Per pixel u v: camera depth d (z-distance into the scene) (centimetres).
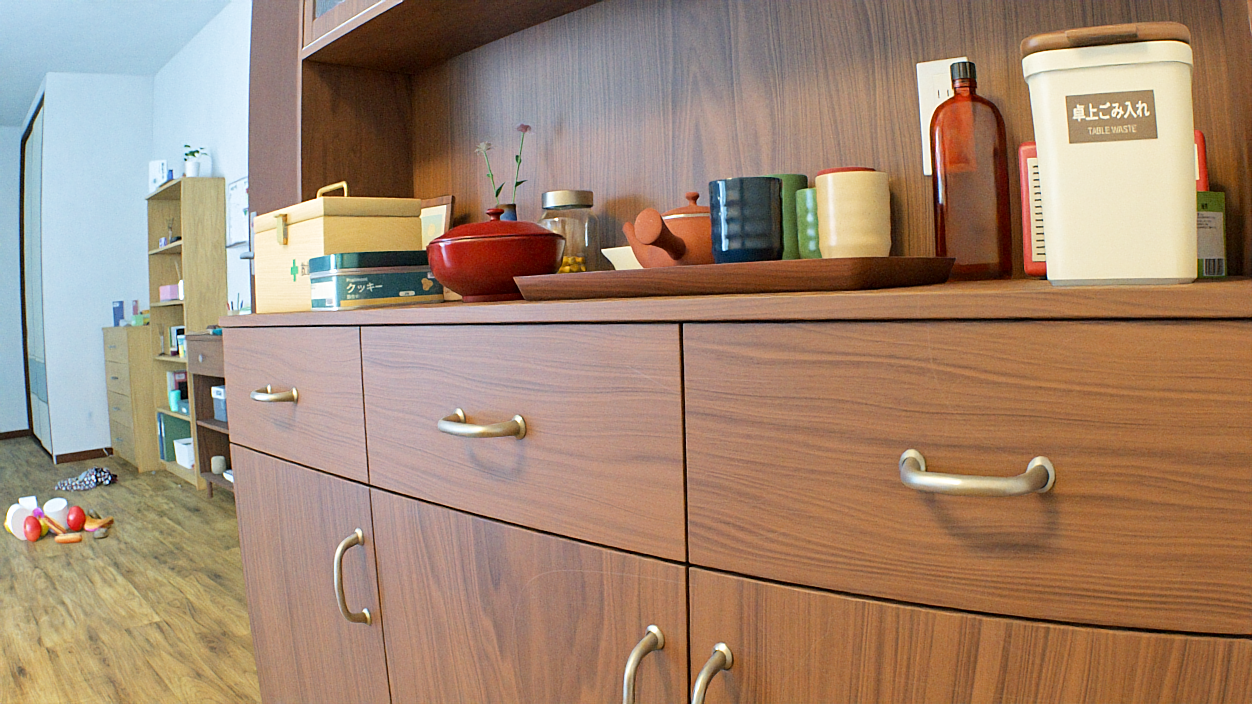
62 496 382.2
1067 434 46.1
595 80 128.3
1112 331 43.8
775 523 61.3
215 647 213.8
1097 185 48.6
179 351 436.6
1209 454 39.5
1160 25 43.8
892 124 96.5
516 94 140.6
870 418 55.7
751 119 110.1
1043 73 50.4
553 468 76.9
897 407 54.3
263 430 120.9
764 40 107.7
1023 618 48.9
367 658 103.9
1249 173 57.4
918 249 95.4
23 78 455.0
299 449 112.3
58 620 217.0
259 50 245.2
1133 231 47.1
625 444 70.9
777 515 61.2
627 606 71.8
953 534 51.7
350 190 150.3
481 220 148.4
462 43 143.6
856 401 56.4
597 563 73.9
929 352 52.5
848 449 57.0
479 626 86.3
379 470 97.6
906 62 94.4
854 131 100.0
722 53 112.4
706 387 64.9
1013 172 86.5
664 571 68.8
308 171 142.9
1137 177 46.5
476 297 97.0
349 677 108.1
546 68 135.4
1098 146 48.2
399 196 159.5
